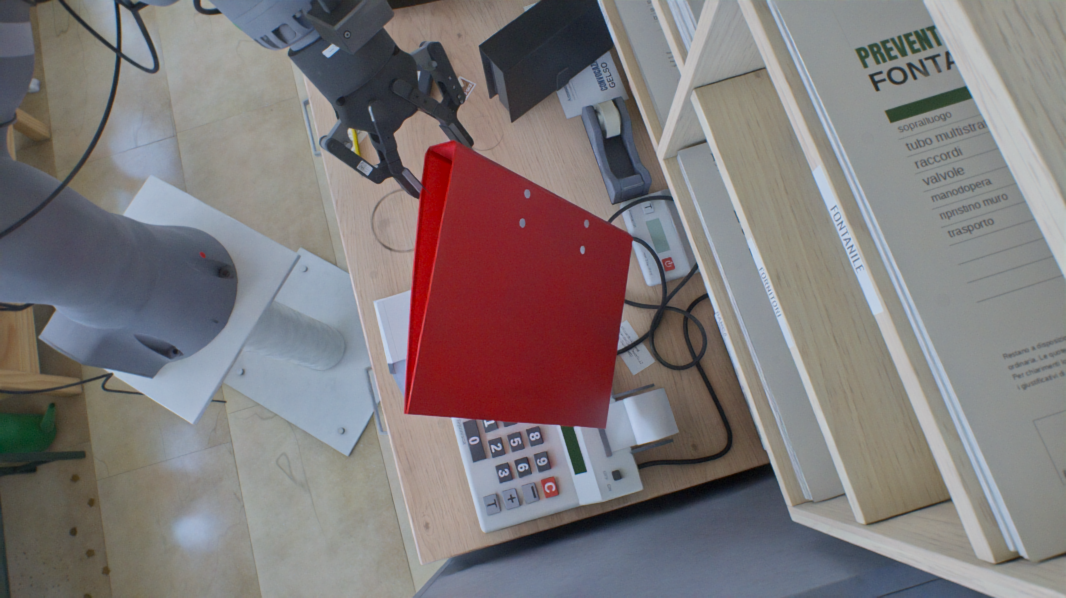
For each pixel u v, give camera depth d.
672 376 0.877
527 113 0.977
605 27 0.915
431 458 0.872
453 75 0.568
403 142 0.980
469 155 0.583
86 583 1.696
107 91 2.031
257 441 1.752
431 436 0.879
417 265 0.576
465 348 0.588
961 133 0.288
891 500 0.373
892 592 0.388
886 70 0.297
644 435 0.783
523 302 0.649
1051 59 0.182
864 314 0.398
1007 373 0.264
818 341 0.396
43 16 2.112
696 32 0.392
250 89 1.999
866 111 0.293
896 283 0.281
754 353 0.500
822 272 0.405
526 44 0.839
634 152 0.921
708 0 0.360
